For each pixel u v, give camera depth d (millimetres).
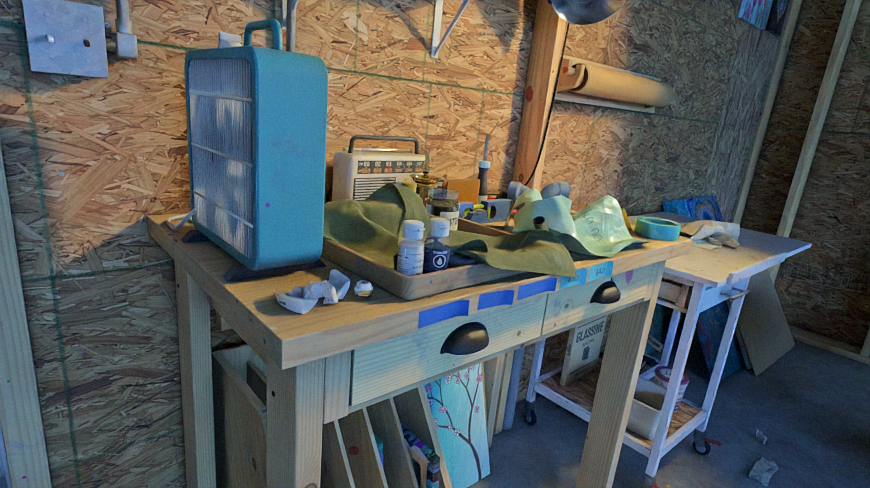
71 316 904
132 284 957
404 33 1201
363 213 815
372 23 1138
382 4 1142
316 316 575
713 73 2397
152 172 926
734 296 1446
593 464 1390
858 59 2714
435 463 976
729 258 1540
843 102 2783
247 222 652
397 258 678
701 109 2419
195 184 811
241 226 673
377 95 1199
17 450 891
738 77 2609
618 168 2051
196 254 747
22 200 813
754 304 2692
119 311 955
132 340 985
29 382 874
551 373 1942
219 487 1125
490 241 898
